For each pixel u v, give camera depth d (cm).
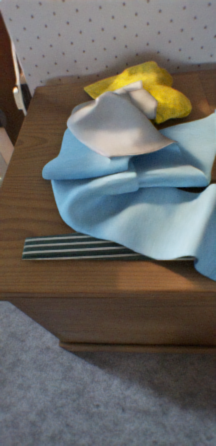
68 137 45.5
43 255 33.8
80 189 36.7
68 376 71.3
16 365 74.4
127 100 41.8
